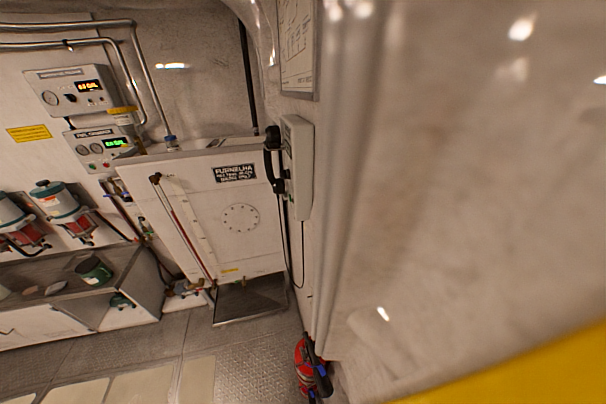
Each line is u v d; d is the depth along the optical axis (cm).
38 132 76.0
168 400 93.5
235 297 146.1
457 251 10.5
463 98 7.6
